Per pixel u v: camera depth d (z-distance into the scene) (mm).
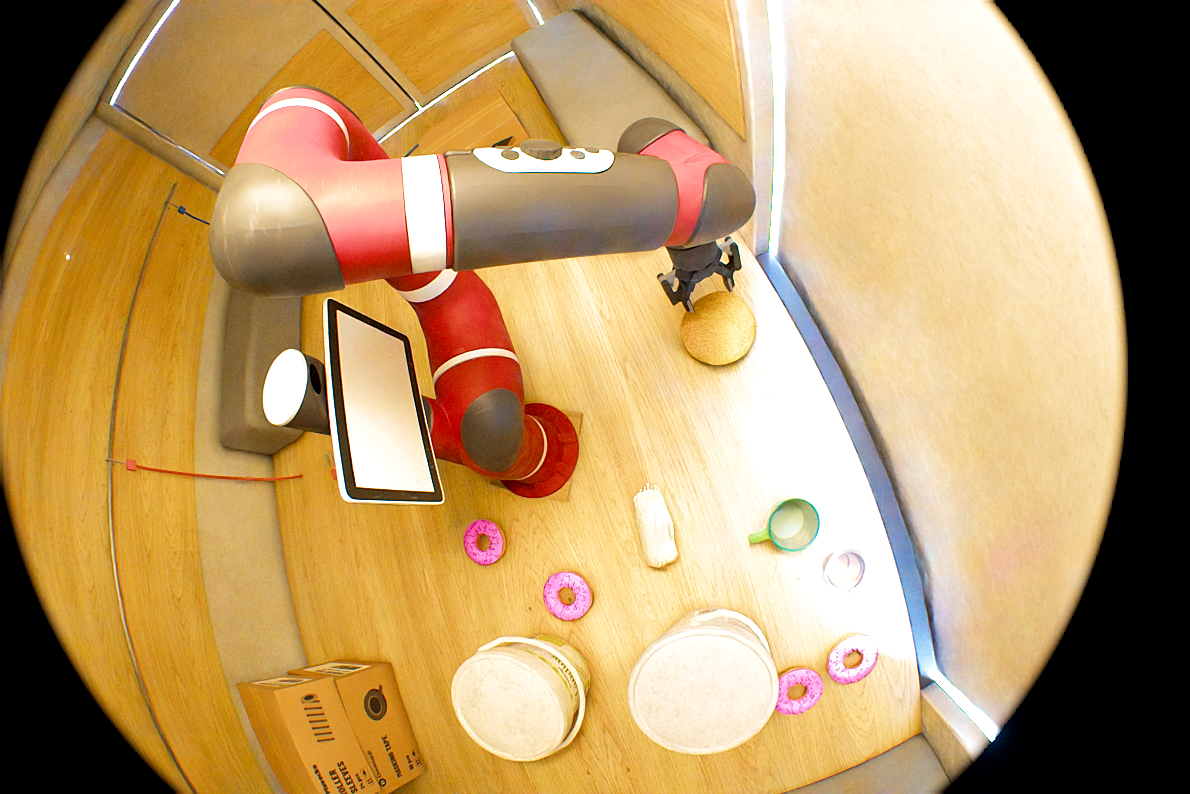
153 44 651
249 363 1147
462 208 258
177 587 759
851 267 516
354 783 570
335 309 470
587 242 311
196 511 947
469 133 1123
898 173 306
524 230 282
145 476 812
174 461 934
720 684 481
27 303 443
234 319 1283
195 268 1228
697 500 758
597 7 820
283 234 221
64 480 514
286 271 235
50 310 556
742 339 701
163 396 968
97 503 610
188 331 1137
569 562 821
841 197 450
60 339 596
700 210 332
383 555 1012
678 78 660
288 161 229
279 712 568
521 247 293
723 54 426
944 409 382
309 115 263
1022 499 230
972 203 216
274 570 1123
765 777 511
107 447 708
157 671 534
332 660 995
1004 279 210
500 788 701
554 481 864
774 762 519
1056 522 161
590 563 804
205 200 1334
